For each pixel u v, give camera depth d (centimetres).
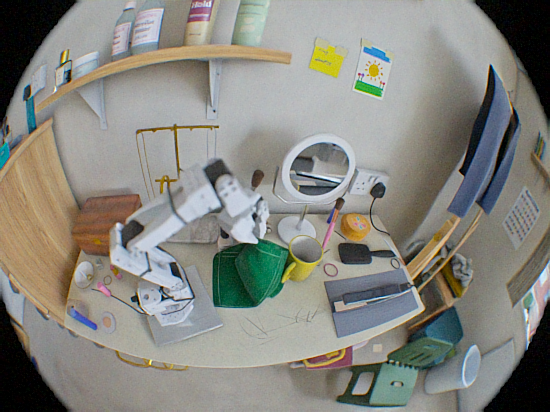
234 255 45.8
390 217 80.8
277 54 20.4
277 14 25.0
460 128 48.5
